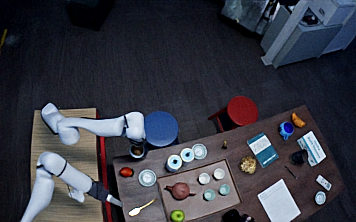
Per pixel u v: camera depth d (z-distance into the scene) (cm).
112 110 209.9
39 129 130.6
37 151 119.6
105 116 204.2
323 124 223.9
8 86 203.1
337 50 322.1
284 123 137.9
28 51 240.1
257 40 310.0
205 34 303.5
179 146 126.5
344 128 220.2
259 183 113.6
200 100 231.9
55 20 282.1
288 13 245.0
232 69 267.2
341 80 276.5
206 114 221.2
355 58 315.4
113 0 309.6
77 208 100.4
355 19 255.0
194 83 246.1
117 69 244.4
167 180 110.9
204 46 287.6
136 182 107.9
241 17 283.7
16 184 136.9
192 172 115.8
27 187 138.7
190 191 107.7
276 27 267.9
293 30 239.6
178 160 109.7
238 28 322.2
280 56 265.2
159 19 311.7
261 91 249.5
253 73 267.0
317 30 234.9
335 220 141.1
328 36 258.4
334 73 284.6
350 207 149.0
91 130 79.7
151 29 296.3
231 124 216.4
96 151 129.2
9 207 121.0
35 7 294.0
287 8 249.1
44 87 212.8
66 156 122.5
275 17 268.0
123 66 248.5
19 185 137.3
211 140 131.5
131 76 241.0
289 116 149.1
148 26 298.9
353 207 148.9
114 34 280.2
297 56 270.1
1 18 268.5
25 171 148.7
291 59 270.7
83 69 237.2
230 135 135.1
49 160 59.1
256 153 126.9
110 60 251.5
